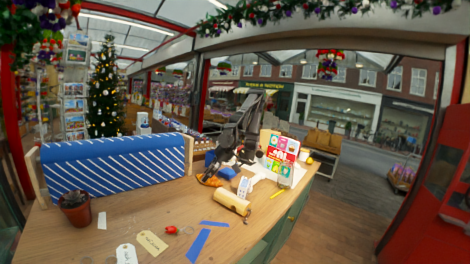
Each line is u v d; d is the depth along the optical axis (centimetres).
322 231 132.8
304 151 99.4
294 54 423.9
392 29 65.9
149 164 50.2
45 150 26.2
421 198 61.1
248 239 35.3
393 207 155.6
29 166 22.1
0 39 45.7
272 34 146.7
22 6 50.2
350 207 172.2
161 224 36.3
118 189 42.8
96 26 256.2
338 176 279.2
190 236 34.2
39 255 14.4
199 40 229.2
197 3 175.4
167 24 194.4
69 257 17.6
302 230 136.9
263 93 68.9
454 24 33.3
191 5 176.6
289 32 133.2
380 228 120.2
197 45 233.5
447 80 49.2
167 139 55.5
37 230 18.8
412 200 71.3
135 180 47.1
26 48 72.3
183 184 58.6
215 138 483.1
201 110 284.1
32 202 88.3
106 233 27.8
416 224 55.5
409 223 63.7
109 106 159.9
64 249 18.6
